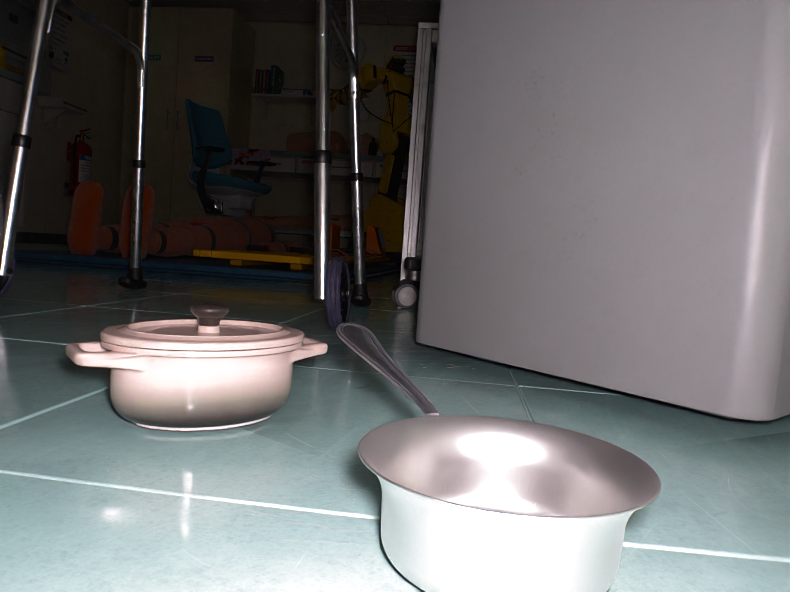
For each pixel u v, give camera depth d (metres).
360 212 1.136
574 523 0.167
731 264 0.396
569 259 0.494
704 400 0.409
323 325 0.856
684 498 0.292
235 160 4.699
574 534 0.172
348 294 0.786
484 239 0.566
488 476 0.255
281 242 3.133
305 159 4.681
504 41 0.548
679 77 0.423
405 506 0.187
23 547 0.203
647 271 0.442
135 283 1.180
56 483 0.258
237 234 2.785
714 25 0.404
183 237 2.276
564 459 0.243
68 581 0.186
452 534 0.177
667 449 0.371
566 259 0.496
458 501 0.253
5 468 0.270
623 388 0.456
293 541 0.223
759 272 0.386
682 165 0.422
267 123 5.374
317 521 0.241
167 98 4.943
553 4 0.506
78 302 0.918
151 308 0.910
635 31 0.449
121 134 5.120
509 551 0.173
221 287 1.412
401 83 4.211
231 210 4.239
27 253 1.865
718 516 0.272
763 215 0.384
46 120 4.130
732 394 0.396
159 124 4.965
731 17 0.396
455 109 0.596
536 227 0.520
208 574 0.197
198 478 0.277
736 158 0.394
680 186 0.423
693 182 0.416
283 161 4.700
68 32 4.243
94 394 0.406
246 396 0.345
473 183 0.577
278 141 5.375
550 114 0.509
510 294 0.541
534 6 0.522
